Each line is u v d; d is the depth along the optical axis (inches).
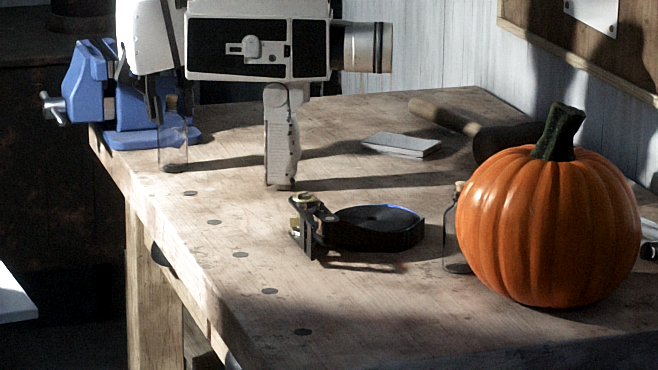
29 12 149.44
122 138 92.36
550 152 69.61
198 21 82.54
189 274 76.92
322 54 82.62
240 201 83.89
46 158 136.75
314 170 88.95
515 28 100.17
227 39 82.71
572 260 67.76
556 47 95.07
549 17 96.06
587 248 67.68
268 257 76.26
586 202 67.68
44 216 137.89
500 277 69.70
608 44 89.46
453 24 110.63
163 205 83.18
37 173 136.67
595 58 91.04
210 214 81.93
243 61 82.98
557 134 69.49
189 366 108.66
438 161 90.71
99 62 90.65
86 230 139.35
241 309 70.26
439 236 79.18
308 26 82.24
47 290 167.16
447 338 67.50
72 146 137.13
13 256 138.26
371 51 82.35
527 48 99.94
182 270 78.27
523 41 100.40
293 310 70.21
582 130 93.92
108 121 95.62
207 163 89.98
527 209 68.13
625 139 89.14
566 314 70.03
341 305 70.79
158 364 100.98
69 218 138.81
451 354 65.99
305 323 68.87
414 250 77.31
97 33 141.28
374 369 64.97
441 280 73.68
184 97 87.43
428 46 115.26
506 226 68.56
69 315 160.99
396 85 121.96
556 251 67.82
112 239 140.49
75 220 139.02
